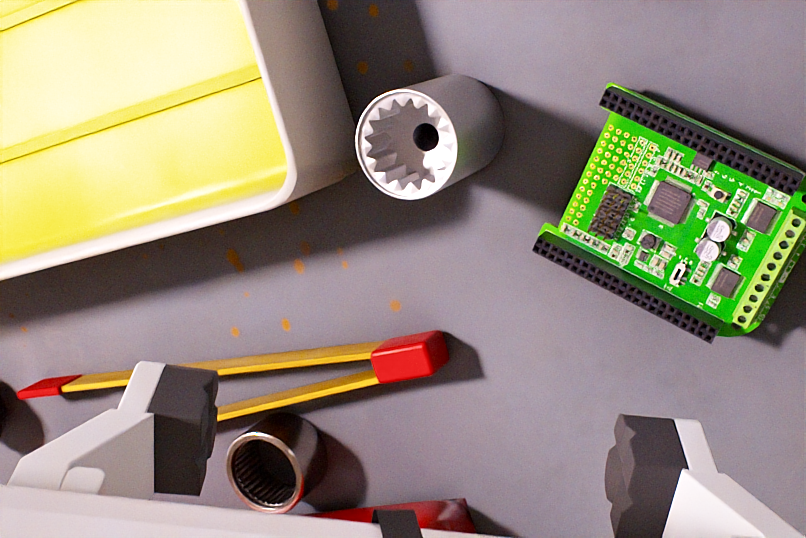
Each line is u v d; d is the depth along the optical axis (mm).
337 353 383
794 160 317
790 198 310
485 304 368
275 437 392
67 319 444
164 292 420
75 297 439
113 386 424
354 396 398
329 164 348
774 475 343
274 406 395
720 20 315
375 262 380
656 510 197
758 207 312
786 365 333
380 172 326
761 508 184
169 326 424
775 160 309
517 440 376
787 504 344
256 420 418
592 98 336
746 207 315
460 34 348
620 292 330
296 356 393
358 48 363
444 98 318
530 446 374
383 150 336
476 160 333
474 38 346
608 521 370
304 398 389
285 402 393
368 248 380
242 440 398
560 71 338
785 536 178
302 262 392
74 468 174
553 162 346
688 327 322
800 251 312
